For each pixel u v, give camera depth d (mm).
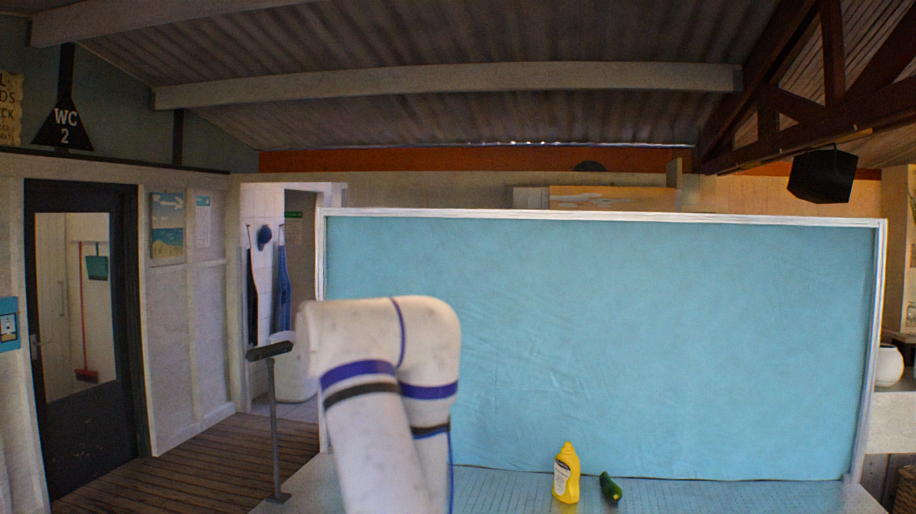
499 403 1916
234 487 3451
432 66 3362
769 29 2527
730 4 2530
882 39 2272
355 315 869
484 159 4889
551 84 3237
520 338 1890
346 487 751
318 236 1985
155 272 3833
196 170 4311
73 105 3012
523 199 3104
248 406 4913
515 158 4839
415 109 4227
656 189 2942
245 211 4862
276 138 5046
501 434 1918
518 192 3107
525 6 2716
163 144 3930
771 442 1745
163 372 3987
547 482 1820
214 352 4656
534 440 1898
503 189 4346
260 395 5393
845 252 1664
